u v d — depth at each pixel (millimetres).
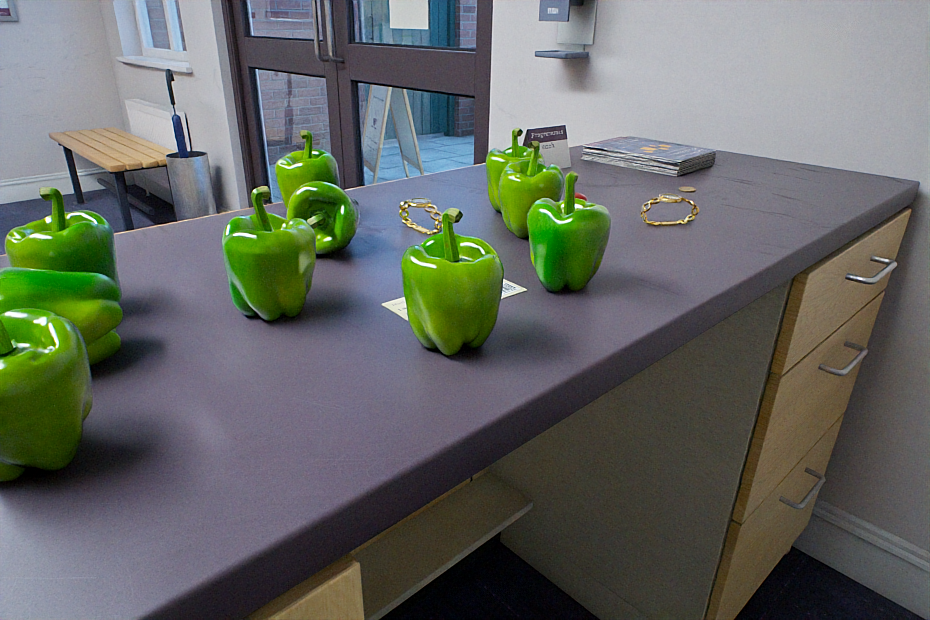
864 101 1168
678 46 1396
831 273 892
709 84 1370
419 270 477
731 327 915
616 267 712
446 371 498
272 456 399
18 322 377
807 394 1028
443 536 1279
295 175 799
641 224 863
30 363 341
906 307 1213
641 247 775
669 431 1051
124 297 620
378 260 723
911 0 1077
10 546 329
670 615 1169
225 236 545
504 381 485
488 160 862
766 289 739
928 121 1107
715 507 1026
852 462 1374
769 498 1082
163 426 427
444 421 436
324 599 367
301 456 399
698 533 1067
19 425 344
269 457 398
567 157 1192
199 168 3290
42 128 4182
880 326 1256
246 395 463
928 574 1307
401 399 460
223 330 558
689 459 1037
